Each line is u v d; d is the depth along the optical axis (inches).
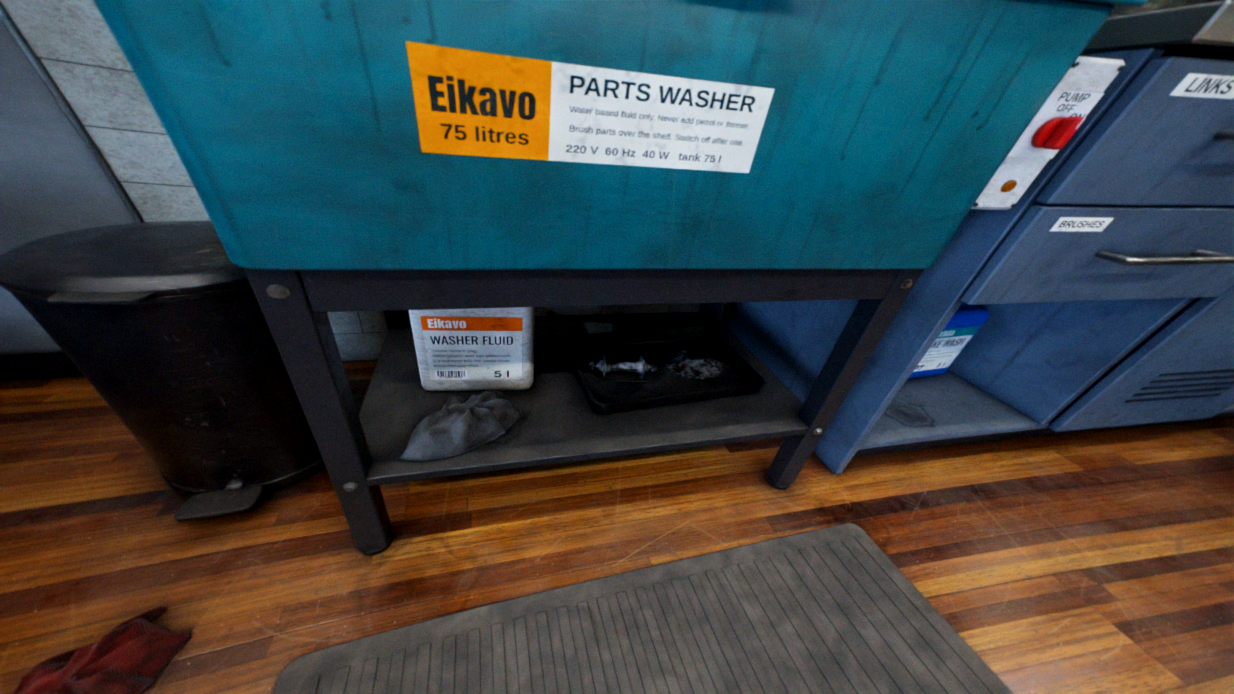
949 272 27.65
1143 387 38.58
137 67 12.15
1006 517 35.81
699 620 26.12
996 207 23.02
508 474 34.38
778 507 34.11
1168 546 35.49
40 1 27.16
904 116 17.81
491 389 31.12
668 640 25.04
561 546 29.46
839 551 31.08
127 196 33.00
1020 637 27.87
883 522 33.92
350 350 44.72
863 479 37.66
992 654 26.80
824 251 21.06
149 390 24.63
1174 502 39.73
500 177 15.51
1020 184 22.43
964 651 26.52
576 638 24.66
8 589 25.43
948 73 17.19
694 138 16.28
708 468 37.00
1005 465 41.23
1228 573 34.13
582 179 16.24
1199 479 42.78
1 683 22.17
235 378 25.83
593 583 27.36
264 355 26.30
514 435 27.87
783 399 34.16
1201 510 39.31
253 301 24.61
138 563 26.69
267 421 28.38
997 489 38.40
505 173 15.47
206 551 27.41
